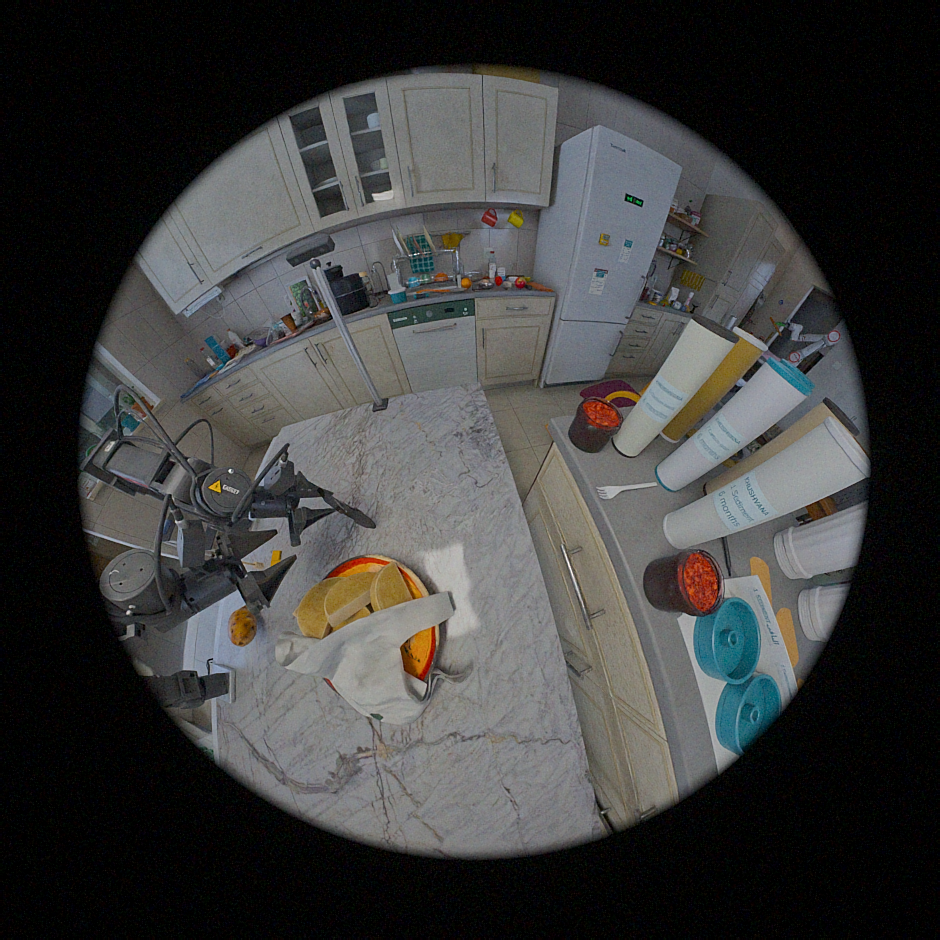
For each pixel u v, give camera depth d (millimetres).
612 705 221
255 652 254
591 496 291
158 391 644
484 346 1397
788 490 78
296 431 668
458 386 741
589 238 745
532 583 368
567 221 762
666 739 96
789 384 80
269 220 490
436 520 456
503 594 360
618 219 634
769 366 97
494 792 134
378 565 365
